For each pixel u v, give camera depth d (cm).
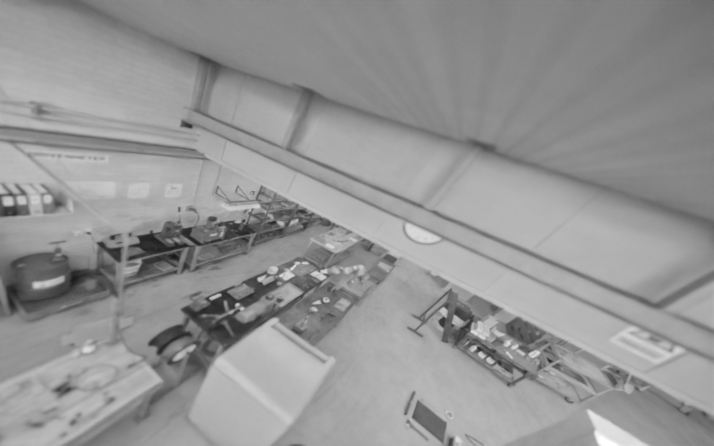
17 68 183.6
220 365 184.7
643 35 34.3
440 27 50.0
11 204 210.6
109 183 281.6
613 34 36.0
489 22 43.2
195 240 387.0
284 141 235.2
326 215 255.6
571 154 109.5
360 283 392.8
